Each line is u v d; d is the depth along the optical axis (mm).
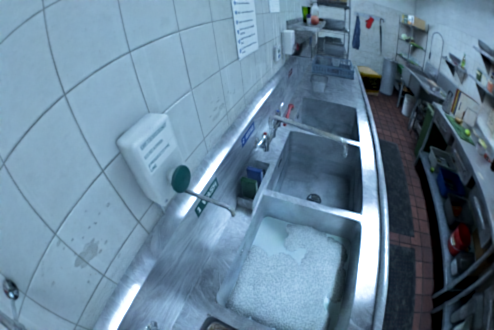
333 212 718
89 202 257
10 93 74
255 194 779
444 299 736
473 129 890
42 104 140
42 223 158
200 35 442
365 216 675
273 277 696
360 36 3320
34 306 100
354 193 939
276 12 921
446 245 908
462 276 522
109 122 276
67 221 211
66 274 197
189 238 517
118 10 213
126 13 231
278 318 582
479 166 628
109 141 284
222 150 632
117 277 324
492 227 311
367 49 3426
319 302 598
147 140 294
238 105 743
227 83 631
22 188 120
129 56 276
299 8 1455
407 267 1125
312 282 656
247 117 766
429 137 1658
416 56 2575
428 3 1425
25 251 114
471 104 858
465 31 676
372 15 2826
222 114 646
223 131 677
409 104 2585
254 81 838
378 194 734
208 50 492
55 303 154
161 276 415
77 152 223
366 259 554
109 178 297
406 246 1268
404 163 1974
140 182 345
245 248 747
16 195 108
